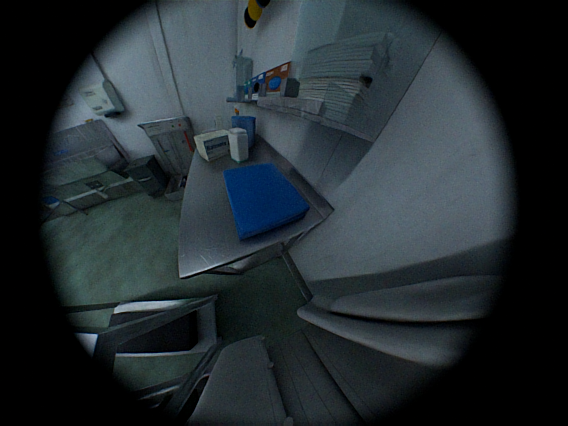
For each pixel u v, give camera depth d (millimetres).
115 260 545
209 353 313
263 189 327
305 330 220
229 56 662
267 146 627
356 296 180
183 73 601
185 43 420
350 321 129
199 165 458
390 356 59
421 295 79
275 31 226
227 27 447
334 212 330
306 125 322
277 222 271
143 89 502
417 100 81
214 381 74
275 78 260
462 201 67
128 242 698
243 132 411
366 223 234
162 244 821
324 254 427
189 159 1307
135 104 540
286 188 349
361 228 250
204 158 502
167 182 1254
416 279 130
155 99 625
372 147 176
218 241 252
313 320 191
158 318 184
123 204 938
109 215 773
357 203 248
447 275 82
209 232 262
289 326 621
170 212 1078
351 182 249
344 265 330
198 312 493
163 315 206
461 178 64
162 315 202
